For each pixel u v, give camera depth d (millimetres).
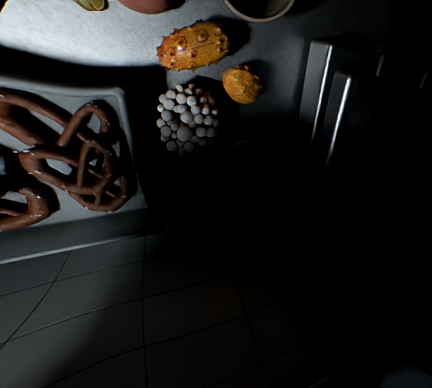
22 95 180
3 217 232
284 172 558
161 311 318
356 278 488
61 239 264
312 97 381
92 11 178
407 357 163
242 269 437
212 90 337
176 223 472
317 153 404
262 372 294
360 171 448
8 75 146
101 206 303
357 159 416
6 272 271
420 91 387
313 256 511
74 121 211
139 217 366
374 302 447
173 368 255
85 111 214
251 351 316
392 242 615
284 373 301
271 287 421
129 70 237
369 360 157
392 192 850
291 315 385
